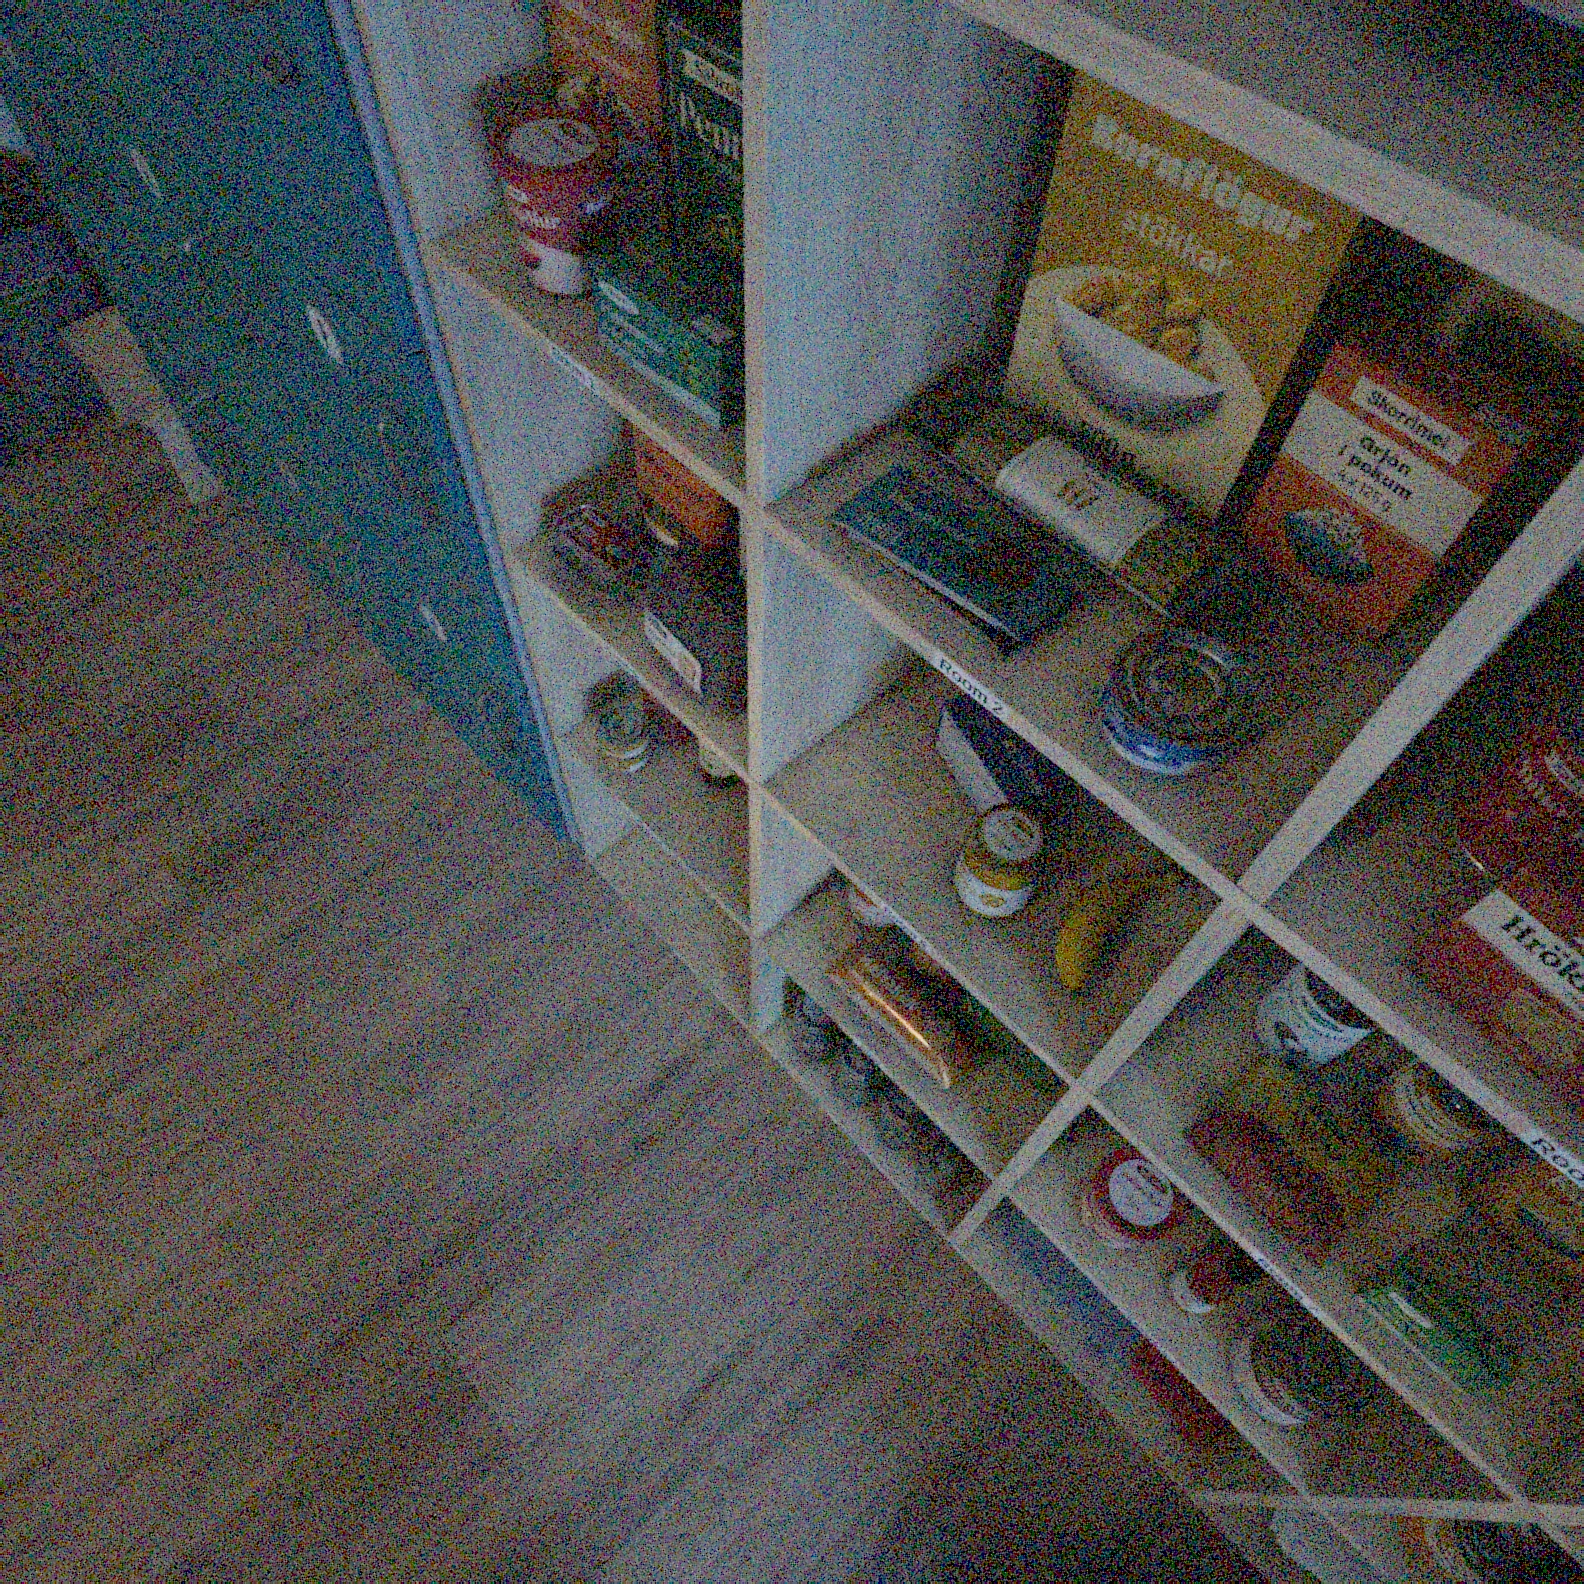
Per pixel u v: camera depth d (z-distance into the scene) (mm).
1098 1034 958
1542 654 725
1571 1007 527
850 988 1311
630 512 1269
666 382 823
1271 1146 863
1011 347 869
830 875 1426
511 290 891
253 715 2147
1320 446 669
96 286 2698
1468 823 633
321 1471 1499
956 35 605
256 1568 1441
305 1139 1729
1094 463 763
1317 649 720
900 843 1051
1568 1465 782
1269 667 711
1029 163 728
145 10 1041
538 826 2039
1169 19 399
